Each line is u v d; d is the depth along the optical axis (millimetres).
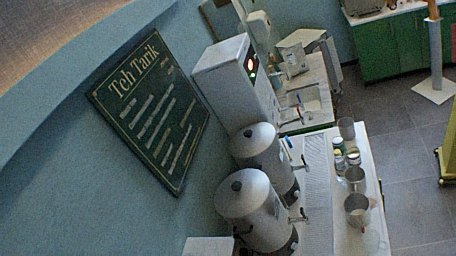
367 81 3043
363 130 1453
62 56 546
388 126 2466
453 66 2570
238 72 1114
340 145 1328
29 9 521
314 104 2144
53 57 524
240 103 1225
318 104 2120
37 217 475
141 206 760
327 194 1311
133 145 755
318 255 1094
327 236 1143
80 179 598
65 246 516
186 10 1262
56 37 591
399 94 2702
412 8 2248
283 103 2087
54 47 583
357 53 2775
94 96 655
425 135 2165
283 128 1861
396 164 2121
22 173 468
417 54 2580
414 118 2368
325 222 1201
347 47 3378
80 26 667
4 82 455
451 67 2576
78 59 588
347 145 1431
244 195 910
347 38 3292
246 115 1266
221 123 1335
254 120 1278
